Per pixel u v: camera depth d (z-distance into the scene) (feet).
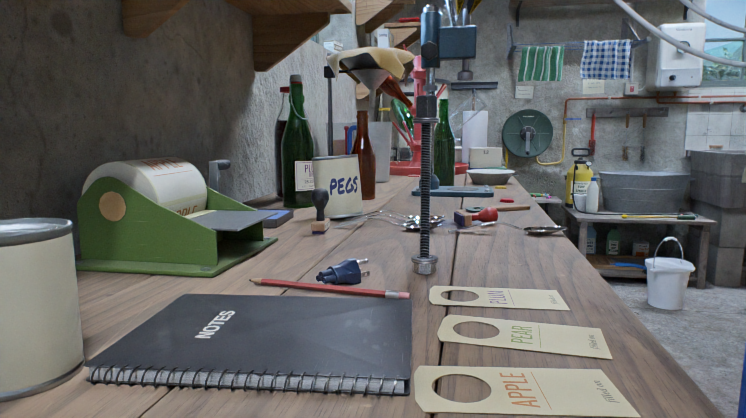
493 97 13.010
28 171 2.020
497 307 1.537
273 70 4.466
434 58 4.075
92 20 2.338
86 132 2.319
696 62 11.246
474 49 4.005
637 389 1.049
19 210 1.985
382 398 1.019
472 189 4.204
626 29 12.182
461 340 1.288
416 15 13.078
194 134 3.221
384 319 1.337
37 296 1.025
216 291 1.703
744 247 11.179
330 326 1.291
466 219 2.760
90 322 1.432
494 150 6.507
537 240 2.462
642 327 1.377
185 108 3.113
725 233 10.761
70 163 2.231
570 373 1.111
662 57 11.367
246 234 2.388
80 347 1.145
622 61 10.677
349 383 1.035
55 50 2.136
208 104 3.383
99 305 1.572
